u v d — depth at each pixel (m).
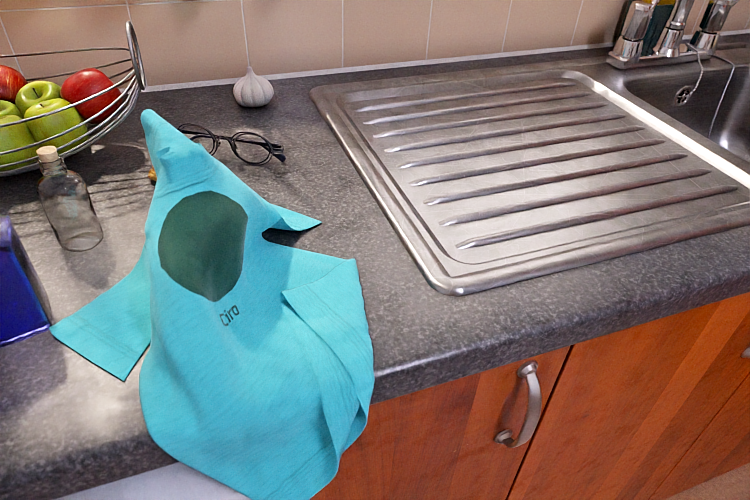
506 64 0.943
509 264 0.521
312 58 0.852
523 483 0.756
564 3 0.954
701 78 0.979
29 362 0.410
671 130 0.773
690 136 0.756
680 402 0.781
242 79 0.749
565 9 0.963
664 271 0.529
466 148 0.718
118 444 0.363
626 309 0.493
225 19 0.771
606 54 1.008
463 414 0.560
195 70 0.800
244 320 0.440
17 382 0.396
